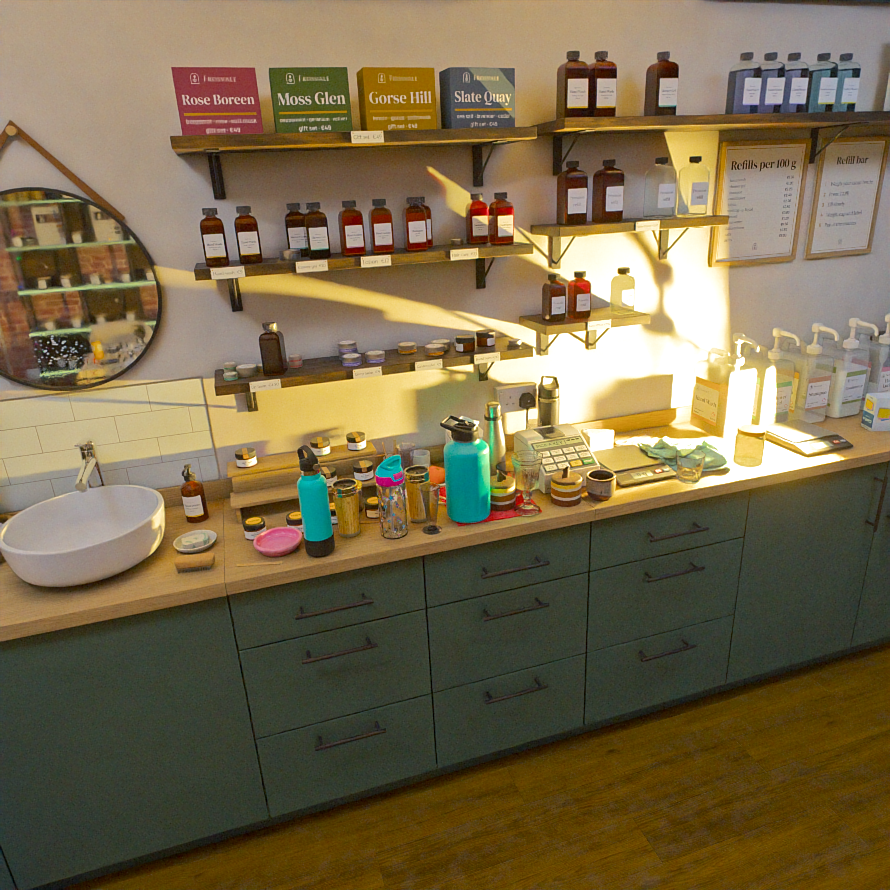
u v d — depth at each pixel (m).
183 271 1.822
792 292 2.468
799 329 2.534
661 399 2.446
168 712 1.687
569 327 2.012
